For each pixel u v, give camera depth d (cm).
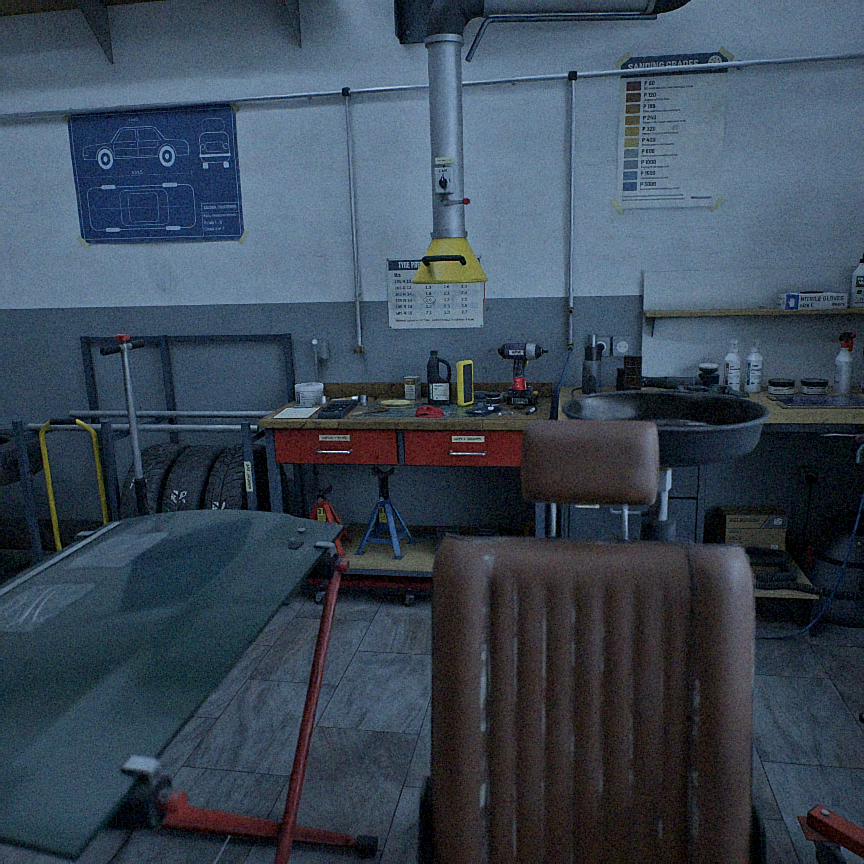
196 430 330.7
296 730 250.8
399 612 331.9
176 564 162.4
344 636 312.3
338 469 378.4
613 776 125.6
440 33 277.3
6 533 419.5
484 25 282.6
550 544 129.8
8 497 415.1
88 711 111.9
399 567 327.4
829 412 276.7
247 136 349.1
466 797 126.8
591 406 177.3
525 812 128.0
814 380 310.8
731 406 169.7
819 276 318.7
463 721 126.5
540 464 127.8
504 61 323.5
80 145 363.0
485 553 128.3
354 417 319.6
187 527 185.0
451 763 127.5
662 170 321.8
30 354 393.2
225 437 385.0
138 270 372.8
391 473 337.1
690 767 123.6
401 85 332.8
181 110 351.2
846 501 340.2
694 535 296.5
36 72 359.3
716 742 119.7
